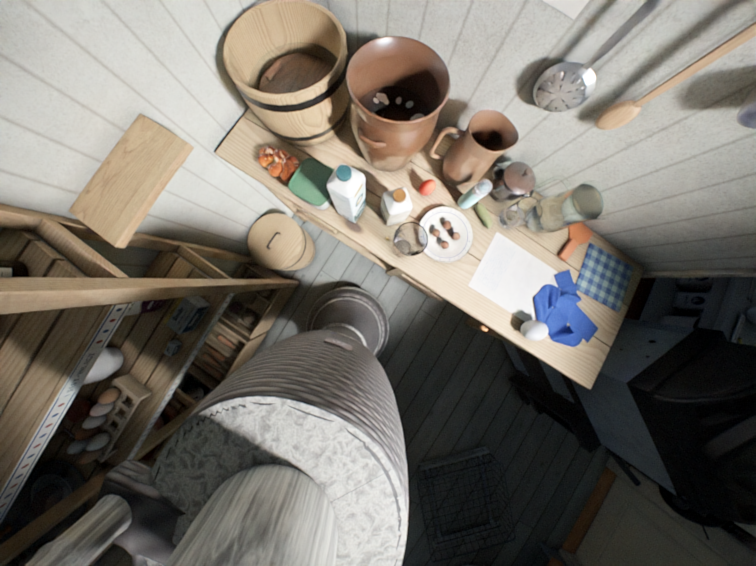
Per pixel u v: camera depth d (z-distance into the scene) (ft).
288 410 0.752
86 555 0.548
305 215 4.033
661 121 1.134
